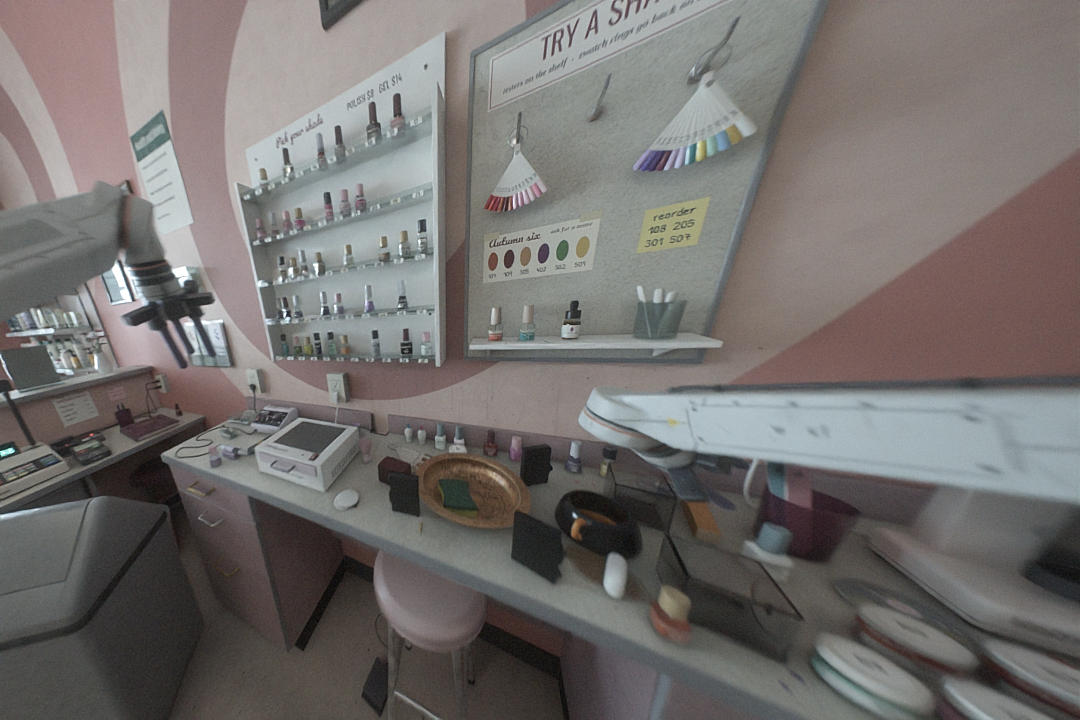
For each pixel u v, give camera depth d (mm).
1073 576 363
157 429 1416
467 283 690
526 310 598
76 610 698
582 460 679
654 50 463
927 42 385
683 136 453
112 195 375
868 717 307
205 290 1247
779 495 452
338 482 724
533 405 716
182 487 1022
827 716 307
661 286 533
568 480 642
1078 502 198
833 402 255
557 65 515
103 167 1333
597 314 589
